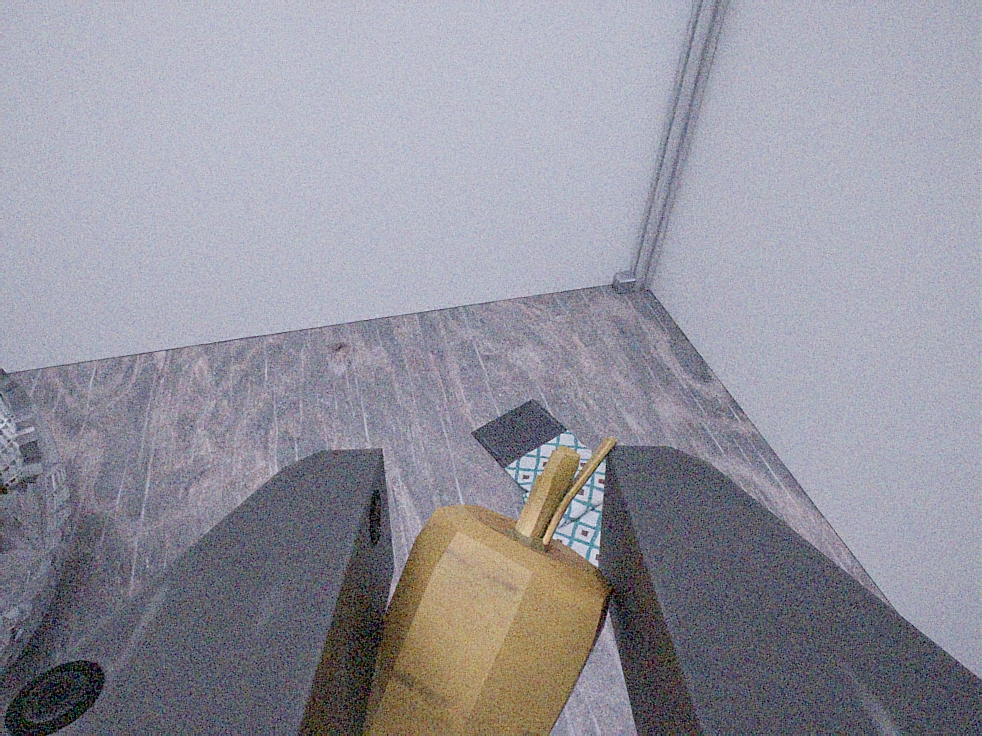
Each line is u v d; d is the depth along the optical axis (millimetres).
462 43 473
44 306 529
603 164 582
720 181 534
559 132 547
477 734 80
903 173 364
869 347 409
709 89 528
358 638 80
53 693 59
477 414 545
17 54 403
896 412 396
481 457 510
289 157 498
